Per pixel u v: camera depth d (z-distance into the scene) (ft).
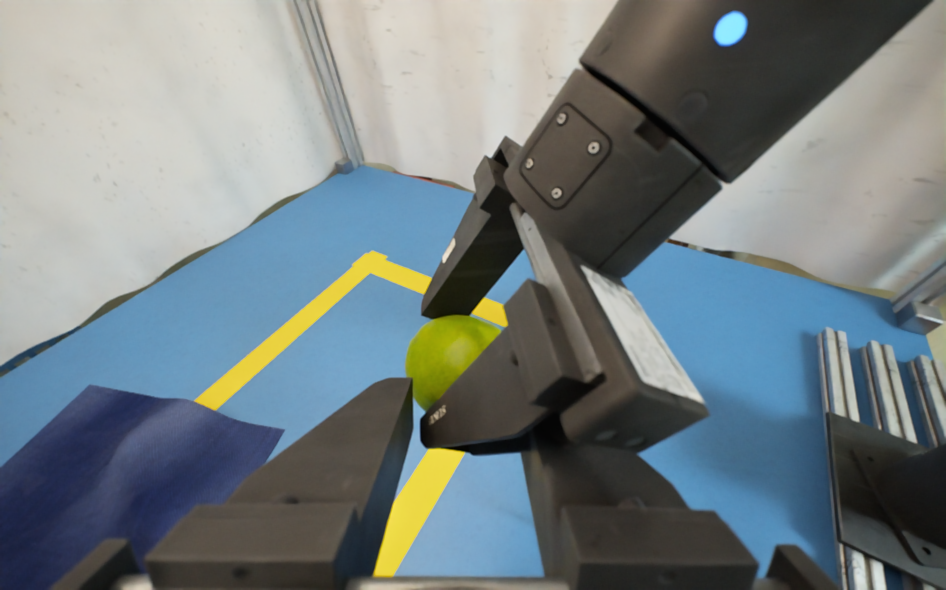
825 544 0.987
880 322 1.496
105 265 1.738
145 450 1.127
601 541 0.221
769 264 2.293
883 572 0.940
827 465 1.125
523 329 0.302
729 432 1.212
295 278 1.876
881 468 1.022
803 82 0.240
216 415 1.302
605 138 0.282
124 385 1.465
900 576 0.933
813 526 1.017
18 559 1.052
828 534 1.002
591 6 1.467
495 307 1.661
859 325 1.491
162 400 1.376
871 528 0.937
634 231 0.313
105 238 1.690
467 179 2.382
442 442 0.404
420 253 1.970
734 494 1.082
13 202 1.440
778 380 1.336
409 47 1.977
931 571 0.871
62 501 1.156
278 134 2.238
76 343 1.637
